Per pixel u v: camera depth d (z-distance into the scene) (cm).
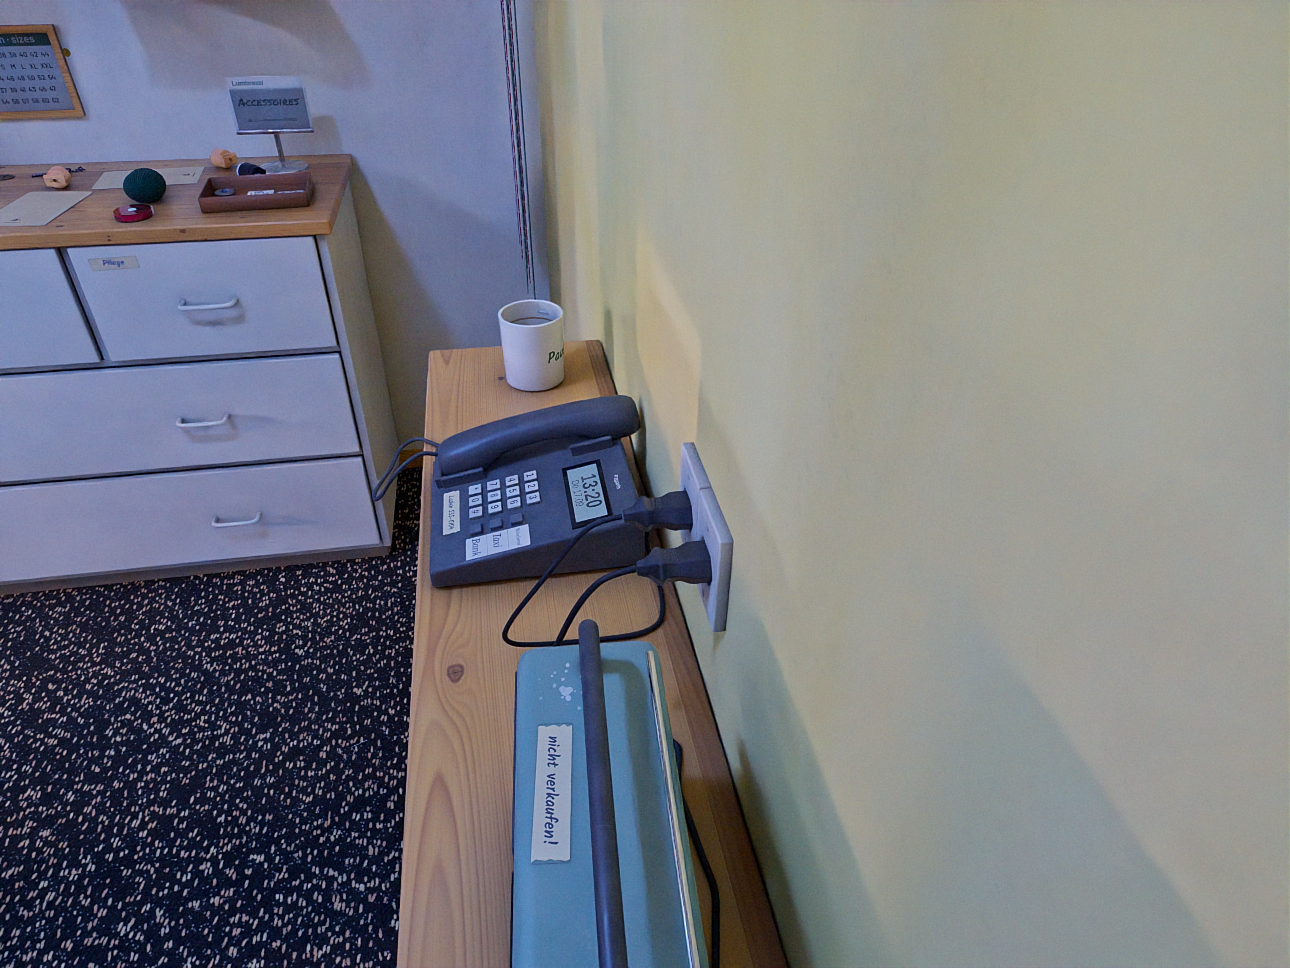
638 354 90.5
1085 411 21.3
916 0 27.4
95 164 193.2
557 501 83.5
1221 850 18.3
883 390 32.6
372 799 166.3
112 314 169.7
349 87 195.9
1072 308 21.4
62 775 169.7
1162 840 20.0
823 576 41.1
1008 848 26.8
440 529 83.2
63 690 186.8
